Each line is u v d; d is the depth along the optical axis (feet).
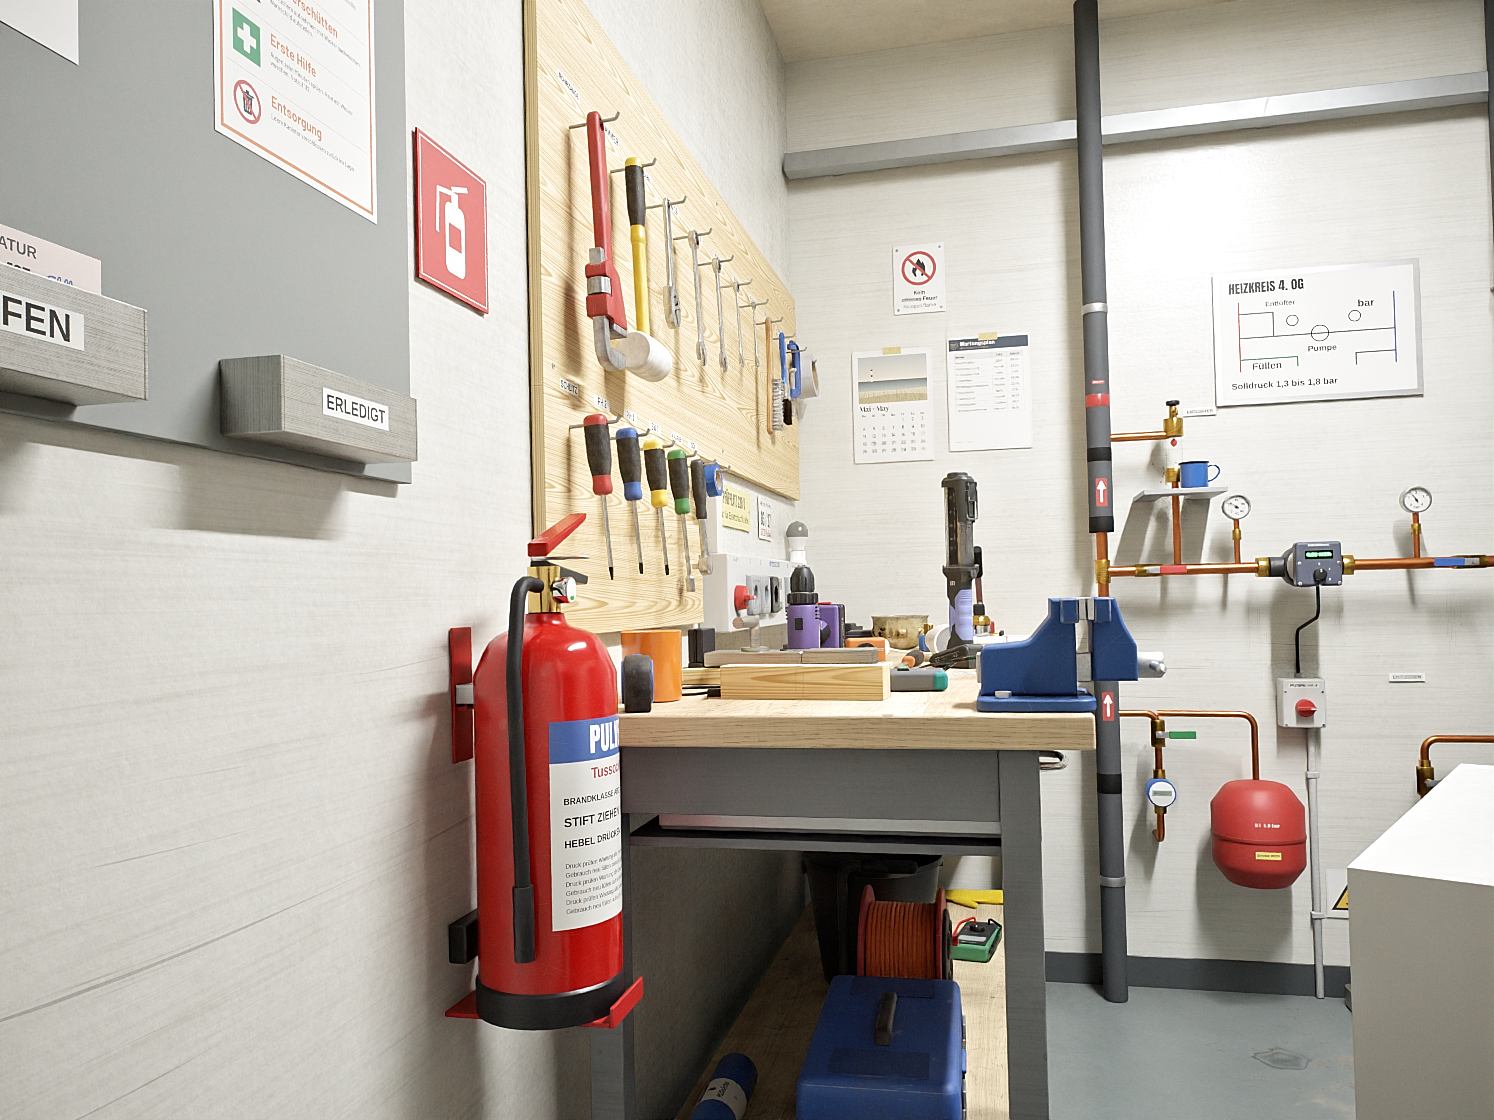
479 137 4.038
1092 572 9.475
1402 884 3.343
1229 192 9.273
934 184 9.843
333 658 3.070
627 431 4.941
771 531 8.914
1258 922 9.124
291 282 2.860
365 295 3.195
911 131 9.898
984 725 3.910
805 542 9.486
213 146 2.587
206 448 2.569
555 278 4.534
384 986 3.273
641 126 5.712
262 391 2.556
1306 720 8.874
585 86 4.934
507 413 4.204
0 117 2.031
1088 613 3.950
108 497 2.311
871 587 9.911
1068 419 9.542
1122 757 9.392
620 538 5.220
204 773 2.564
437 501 3.662
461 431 3.840
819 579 10.021
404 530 3.454
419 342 3.576
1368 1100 3.401
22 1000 2.077
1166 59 9.407
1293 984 9.040
